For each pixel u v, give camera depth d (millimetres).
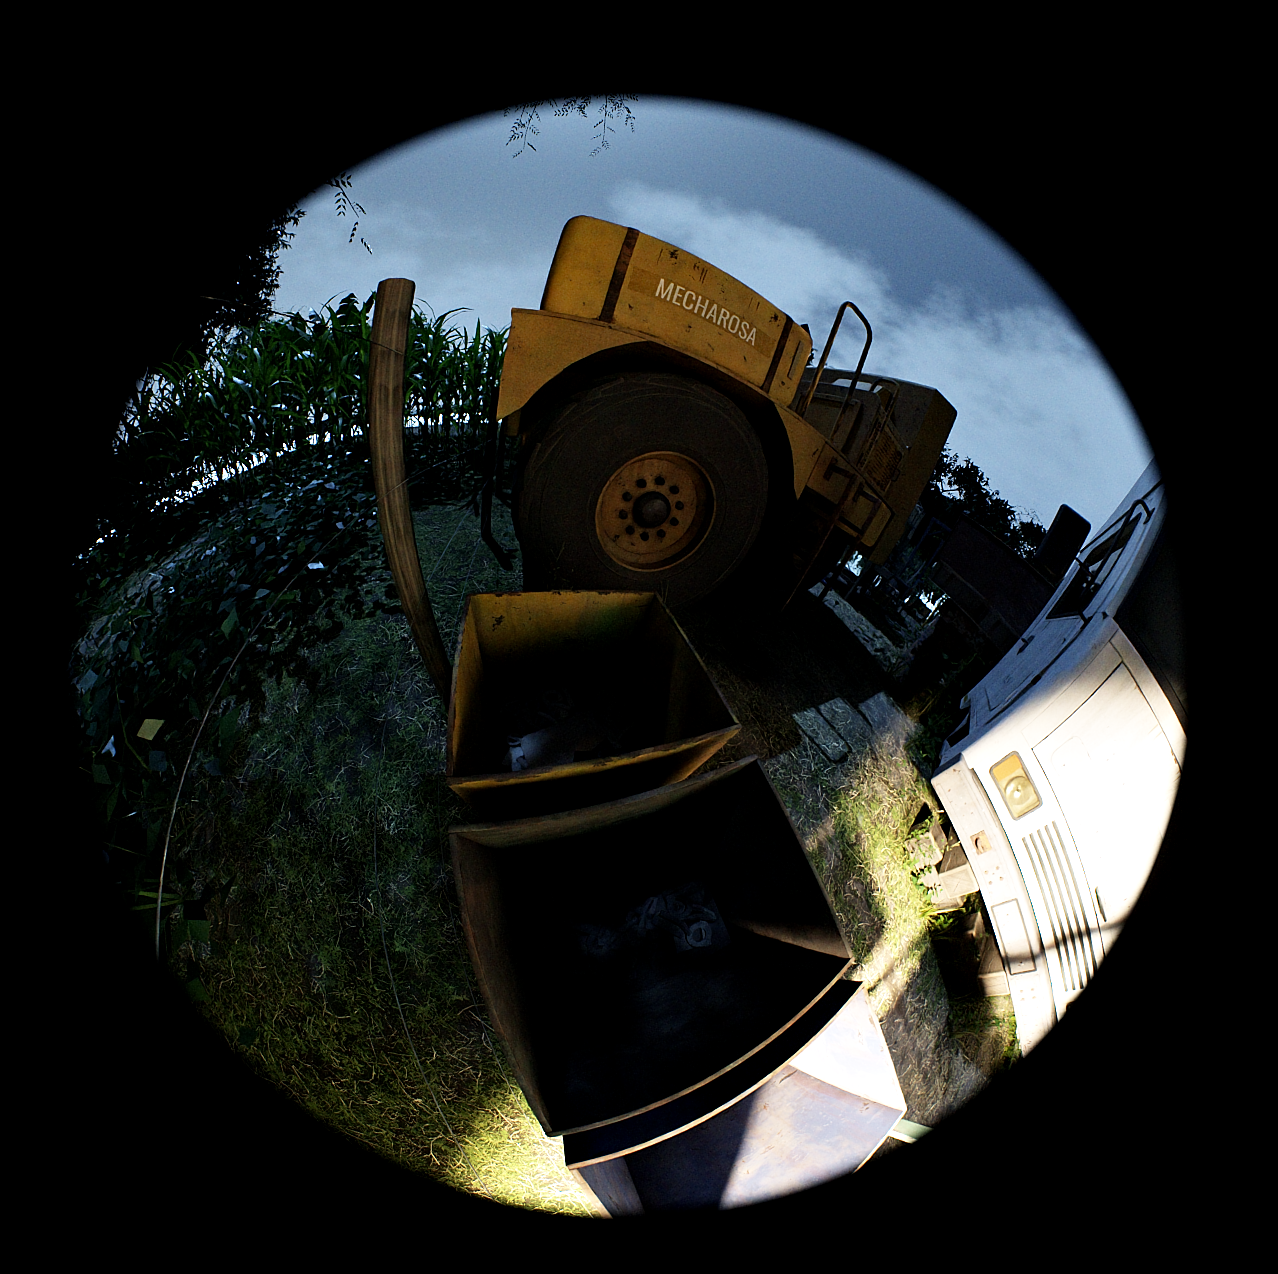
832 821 969
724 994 252
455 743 370
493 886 352
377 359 179
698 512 1312
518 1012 160
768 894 395
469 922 196
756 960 331
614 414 741
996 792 408
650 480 1125
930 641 1678
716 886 557
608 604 779
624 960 399
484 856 366
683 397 735
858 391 894
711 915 508
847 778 1169
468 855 288
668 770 572
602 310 427
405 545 494
